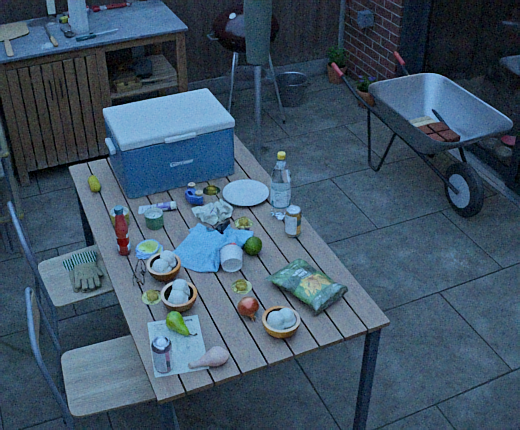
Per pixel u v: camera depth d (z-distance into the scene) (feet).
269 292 8.012
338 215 13.432
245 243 8.490
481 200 12.707
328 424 9.334
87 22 13.678
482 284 11.717
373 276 11.914
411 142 13.271
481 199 12.695
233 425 9.329
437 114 14.375
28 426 9.273
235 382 9.970
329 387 9.880
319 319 7.637
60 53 13.116
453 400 9.646
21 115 13.427
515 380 9.924
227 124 9.606
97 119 14.193
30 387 9.847
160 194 9.721
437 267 12.103
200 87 17.589
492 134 12.305
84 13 13.491
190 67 17.159
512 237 12.813
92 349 8.503
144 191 9.632
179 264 8.148
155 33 13.626
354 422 8.865
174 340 7.373
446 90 14.279
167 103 10.040
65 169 14.895
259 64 11.542
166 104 10.013
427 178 14.539
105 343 8.591
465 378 9.975
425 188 14.217
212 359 6.981
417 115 14.481
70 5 13.313
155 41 13.825
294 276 7.957
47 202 13.846
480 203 12.730
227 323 7.591
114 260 8.503
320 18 17.971
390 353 10.421
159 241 8.821
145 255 8.525
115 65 15.571
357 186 14.288
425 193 14.062
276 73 18.322
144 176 9.497
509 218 13.326
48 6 14.282
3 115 15.782
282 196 8.956
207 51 17.132
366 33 17.410
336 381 9.973
